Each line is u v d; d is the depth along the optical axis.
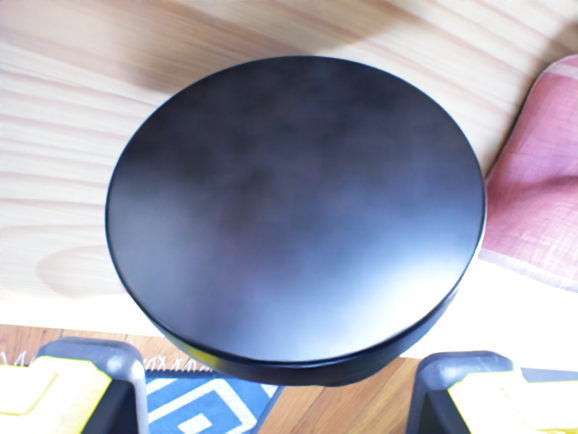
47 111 0.129
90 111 0.132
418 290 0.089
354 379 0.095
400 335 0.085
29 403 0.058
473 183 0.100
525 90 0.164
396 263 0.092
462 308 0.228
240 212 0.099
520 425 0.059
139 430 0.070
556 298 0.243
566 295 0.244
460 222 0.095
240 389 1.544
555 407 0.061
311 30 0.134
